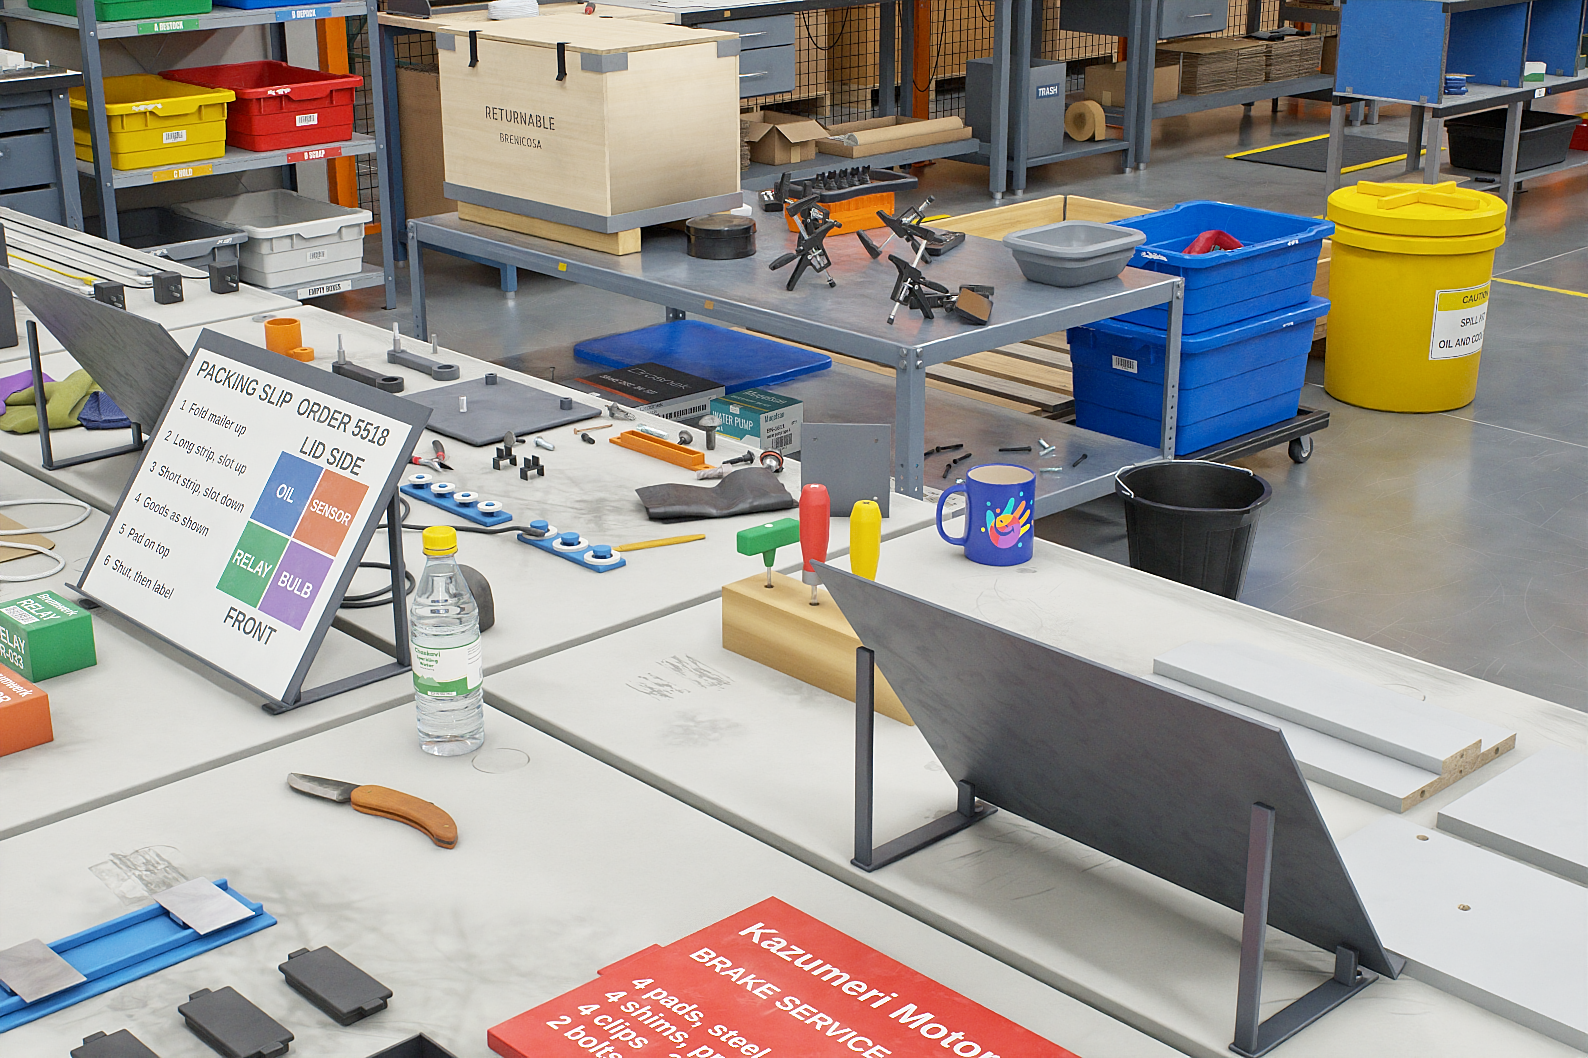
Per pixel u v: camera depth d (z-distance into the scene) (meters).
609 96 5.073
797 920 1.736
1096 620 2.375
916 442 4.479
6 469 2.886
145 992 1.665
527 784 2.000
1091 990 1.669
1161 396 5.311
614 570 2.524
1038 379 5.931
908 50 9.412
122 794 1.996
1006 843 1.890
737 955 1.686
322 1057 1.581
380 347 3.475
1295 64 10.695
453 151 5.524
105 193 6.490
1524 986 1.639
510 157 5.364
